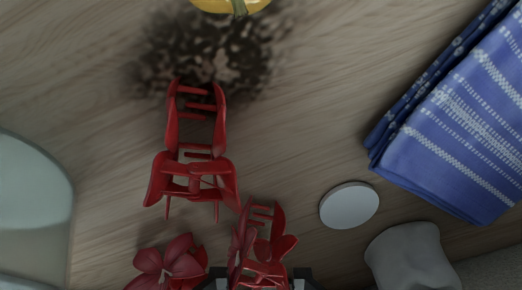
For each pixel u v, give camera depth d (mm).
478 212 305
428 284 295
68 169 243
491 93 222
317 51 200
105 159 240
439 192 275
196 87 208
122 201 272
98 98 207
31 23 174
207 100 215
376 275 336
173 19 179
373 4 185
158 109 216
